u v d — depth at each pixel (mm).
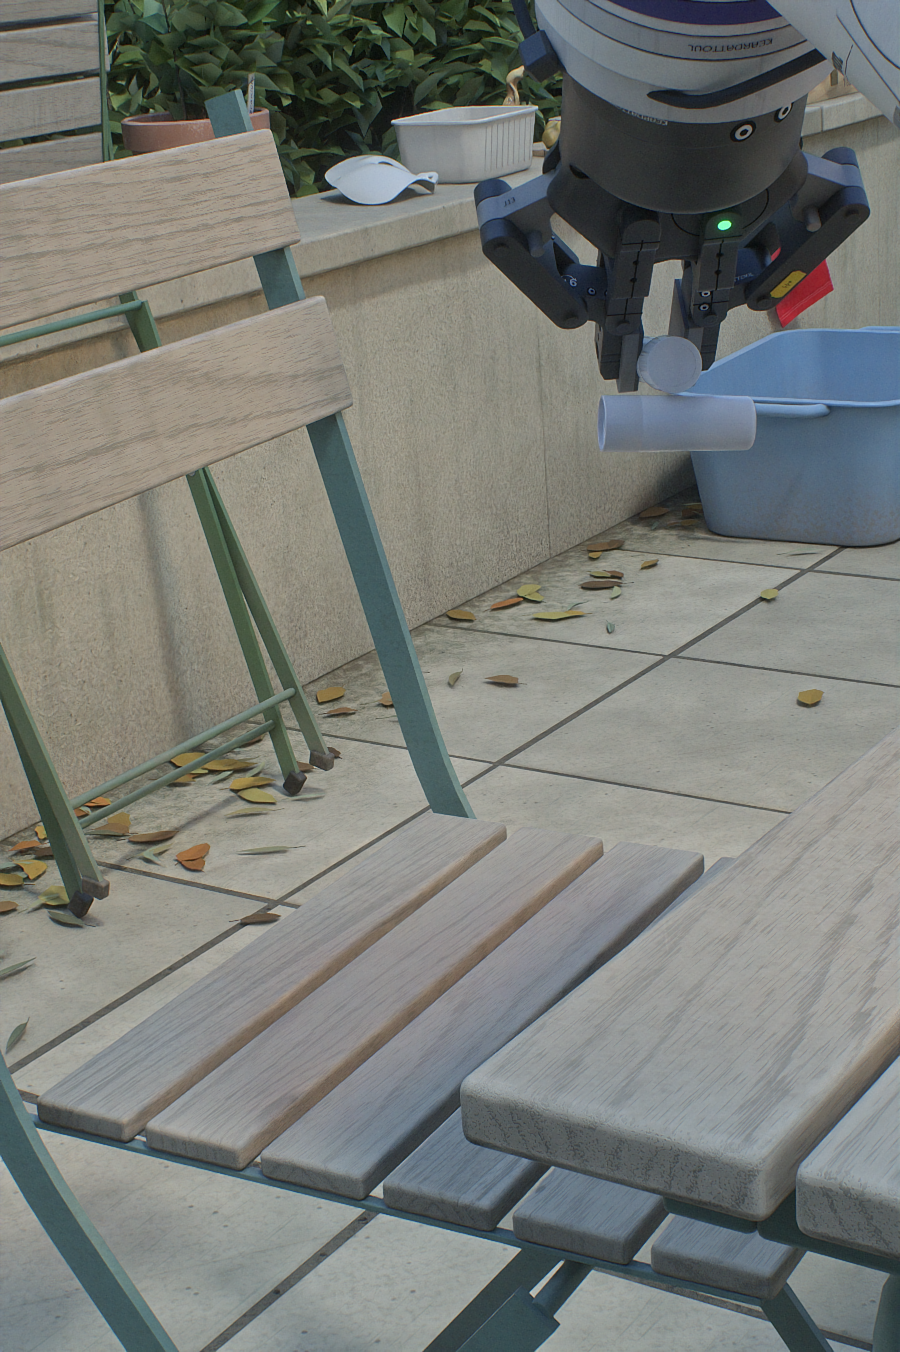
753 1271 807
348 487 1210
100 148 2384
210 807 2520
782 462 3311
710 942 468
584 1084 416
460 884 1137
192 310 2578
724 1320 1564
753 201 742
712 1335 1549
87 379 1031
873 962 454
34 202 1021
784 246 772
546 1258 1297
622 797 2470
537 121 3989
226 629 2740
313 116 3570
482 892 1126
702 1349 1534
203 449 1096
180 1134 924
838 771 2501
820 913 477
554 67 665
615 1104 408
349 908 1119
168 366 1081
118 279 1064
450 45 3785
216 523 2476
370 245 2836
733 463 3350
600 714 2723
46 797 2233
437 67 3686
